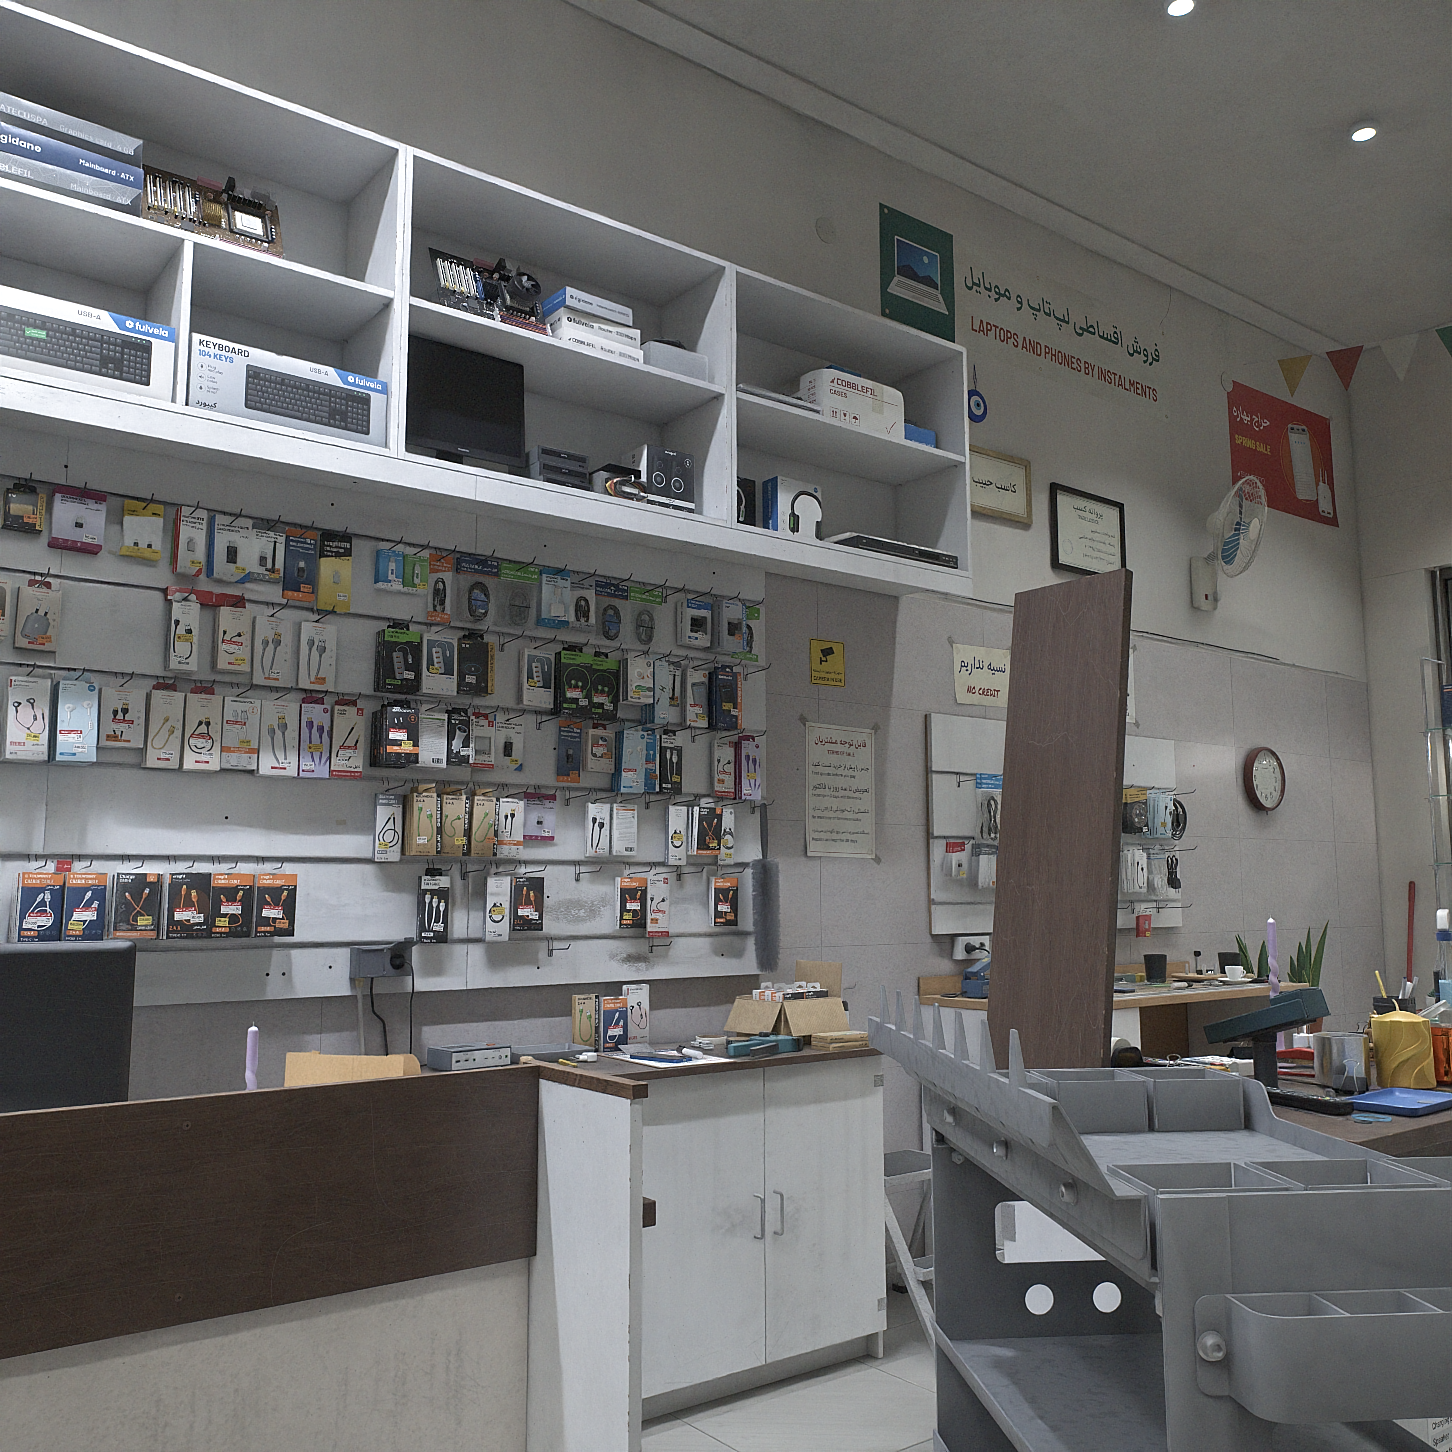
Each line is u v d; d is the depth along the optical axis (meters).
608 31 3.895
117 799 2.825
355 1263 1.560
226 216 2.940
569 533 3.595
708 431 3.652
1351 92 4.359
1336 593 6.228
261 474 3.088
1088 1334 1.541
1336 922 5.920
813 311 3.924
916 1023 1.318
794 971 3.965
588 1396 1.585
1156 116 4.492
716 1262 3.171
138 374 2.658
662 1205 3.094
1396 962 6.113
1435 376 6.164
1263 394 5.997
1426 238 5.339
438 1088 1.646
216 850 2.940
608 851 3.535
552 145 3.731
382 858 3.146
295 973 3.020
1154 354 5.487
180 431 2.691
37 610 2.733
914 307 4.598
